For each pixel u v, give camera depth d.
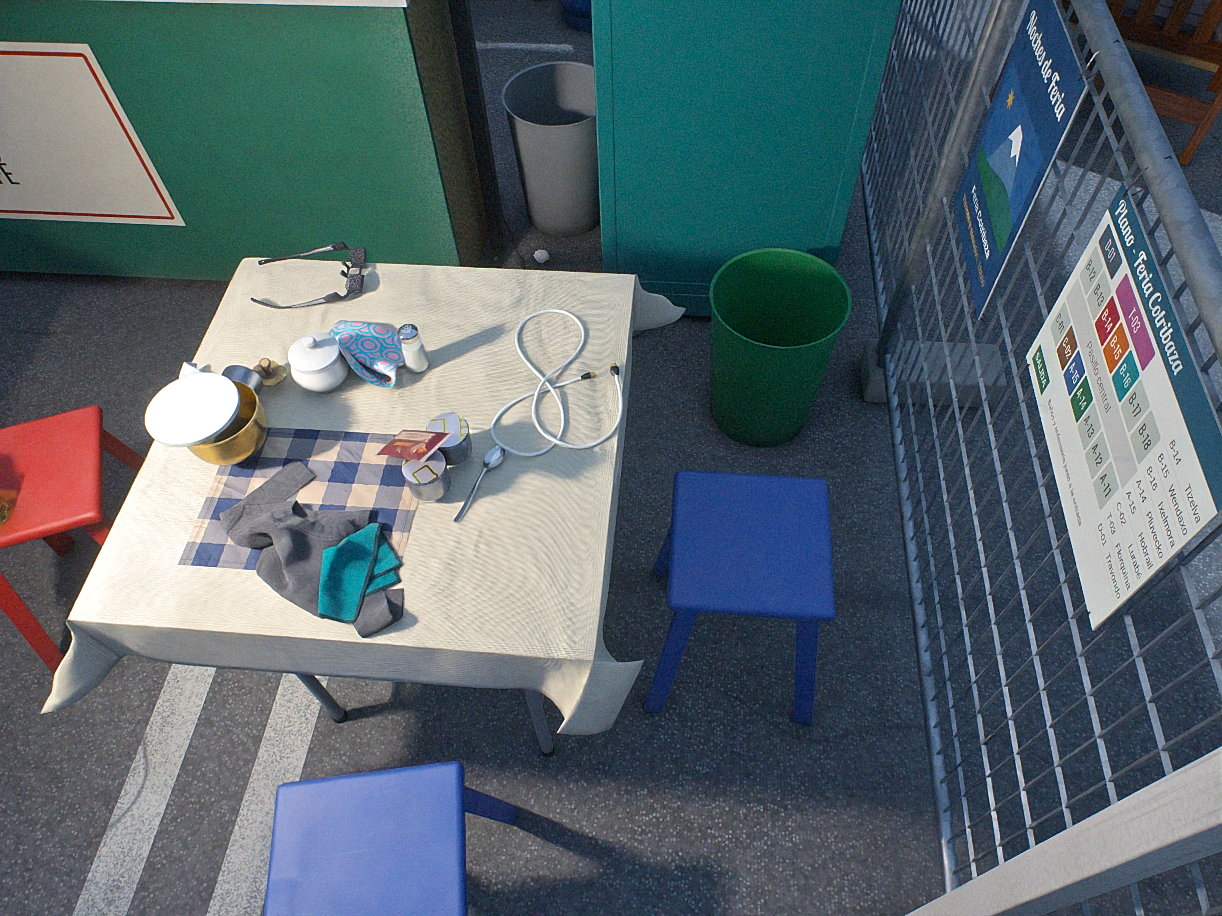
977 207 1.467
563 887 1.597
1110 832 0.804
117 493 2.127
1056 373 1.122
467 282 1.487
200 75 1.928
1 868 1.641
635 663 1.178
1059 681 1.795
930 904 1.300
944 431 2.169
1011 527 1.287
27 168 2.188
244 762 1.743
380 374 1.369
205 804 1.698
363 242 2.293
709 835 1.642
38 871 1.636
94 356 2.391
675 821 1.658
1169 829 0.713
